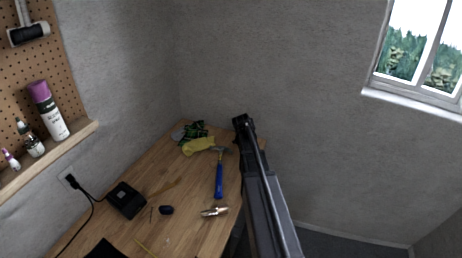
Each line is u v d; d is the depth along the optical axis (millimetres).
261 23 802
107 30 606
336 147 1002
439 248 899
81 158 623
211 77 1051
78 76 548
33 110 406
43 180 475
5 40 287
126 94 791
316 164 1115
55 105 429
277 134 1101
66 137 473
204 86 1101
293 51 821
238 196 788
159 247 579
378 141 885
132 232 610
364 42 683
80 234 560
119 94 752
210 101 1145
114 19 618
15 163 335
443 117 680
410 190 951
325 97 880
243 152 576
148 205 717
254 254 358
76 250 507
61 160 539
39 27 339
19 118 340
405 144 829
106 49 629
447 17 555
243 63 941
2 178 311
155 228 637
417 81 765
